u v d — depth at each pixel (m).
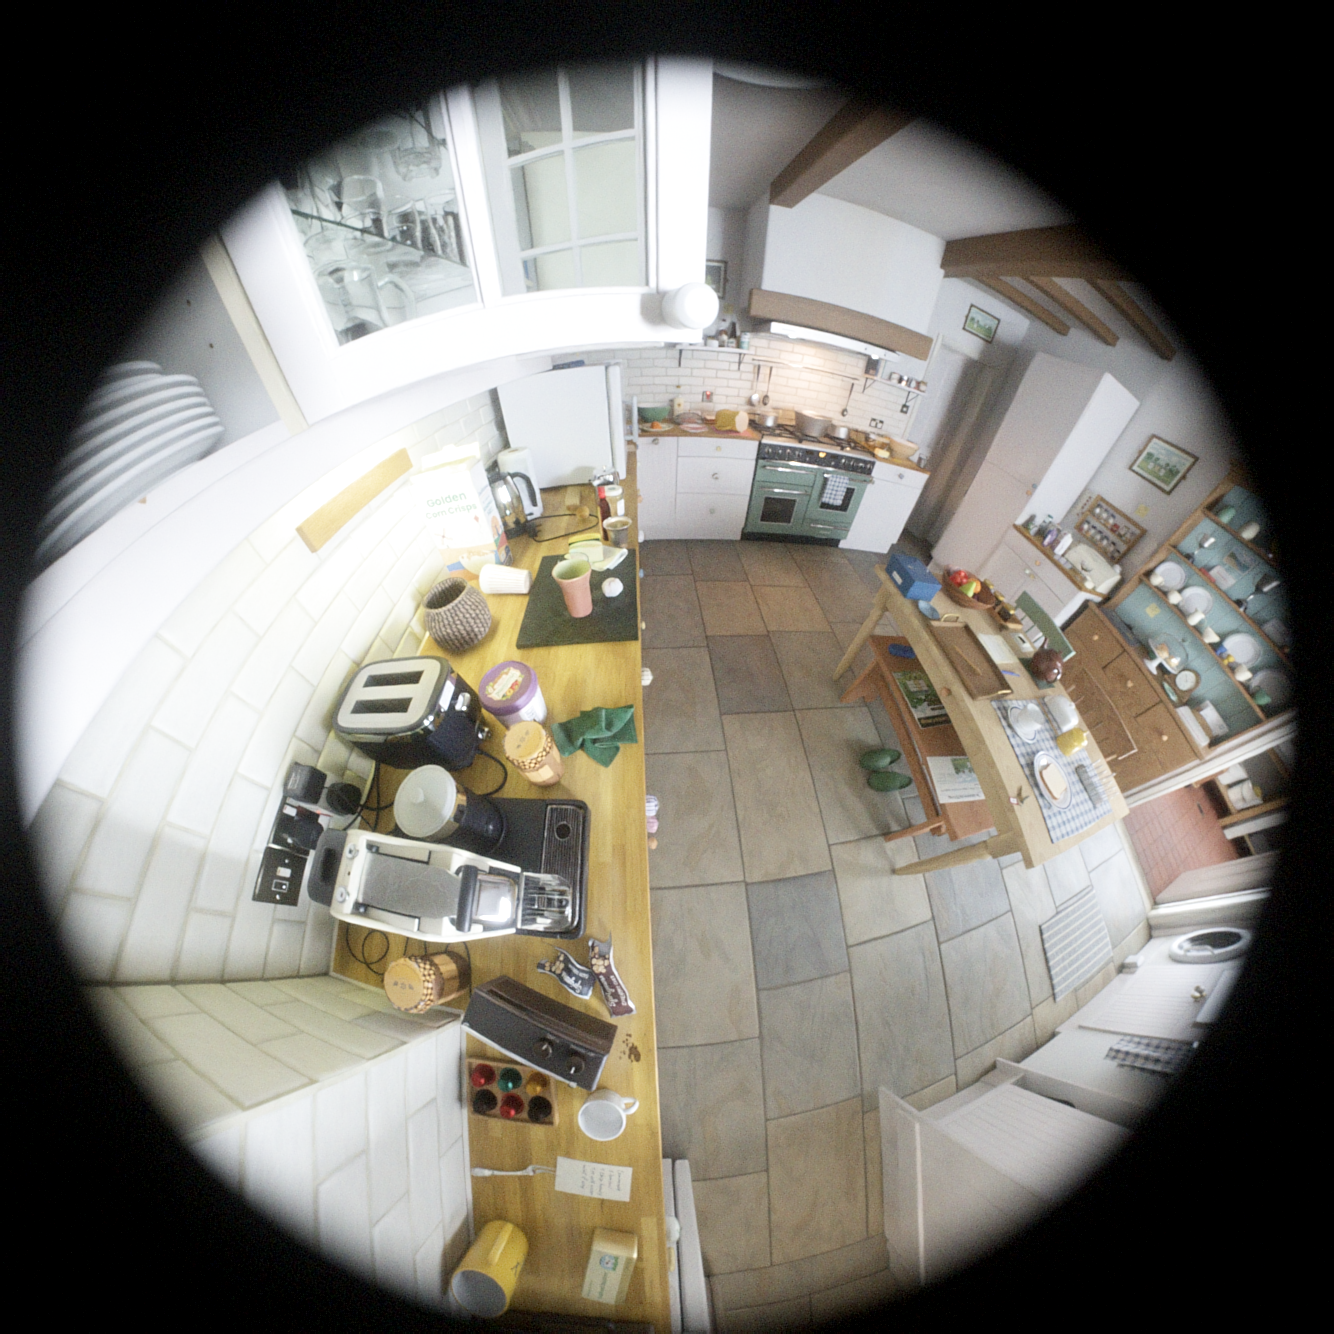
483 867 0.318
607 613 0.779
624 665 0.712
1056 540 1.330
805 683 1.809
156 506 0.069
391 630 0.643
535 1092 0.273
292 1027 0.164
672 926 1.163
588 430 1.076
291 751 0.374
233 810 0.257
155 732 0.161
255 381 0.105
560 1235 0.153
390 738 0.431
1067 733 0.687
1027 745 0.728
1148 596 0.871
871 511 2.300
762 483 2.152
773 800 1.445
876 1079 0.733
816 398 1.966
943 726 1.129
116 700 0.117
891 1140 0.526
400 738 0.432
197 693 0.218
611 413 1.029
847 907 1.159
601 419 1.042
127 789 0.122
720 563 2.455
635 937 0.430
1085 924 0.856
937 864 0.957
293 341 0.106
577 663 0.717
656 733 1.645
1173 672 0.690
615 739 0.598
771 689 1.787
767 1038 0.895
